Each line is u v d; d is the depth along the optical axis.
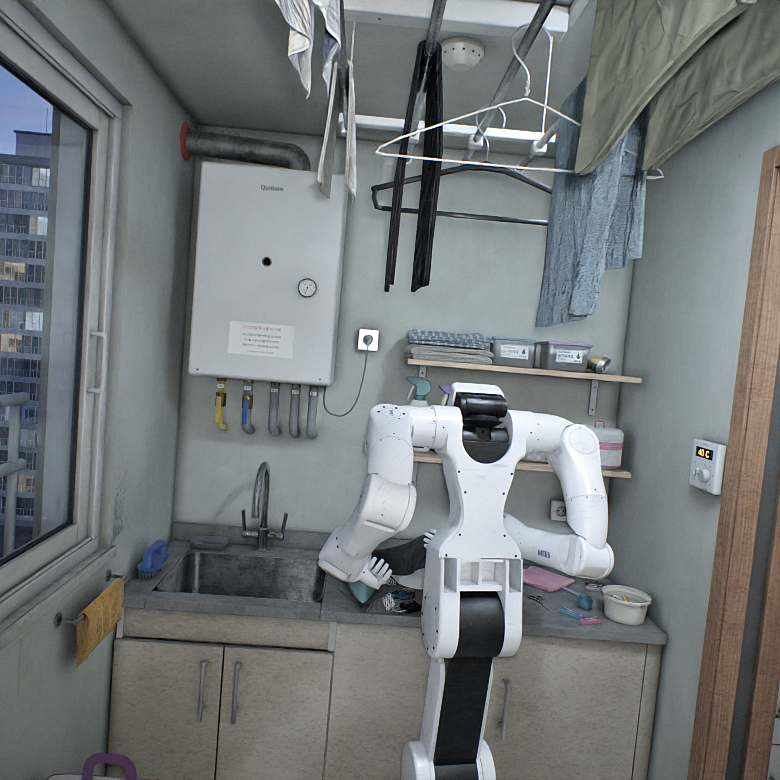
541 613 1.824
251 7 1.339
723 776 1.527
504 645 1.398
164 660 1.735
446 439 1.417
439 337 2.012
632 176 0.842
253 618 1.753
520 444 1.448
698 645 1.598
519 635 1.401
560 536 1.408
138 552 1.881
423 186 1.048
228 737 1.755
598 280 0.791
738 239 1.569
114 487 1.653
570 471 1.425
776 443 1.484
